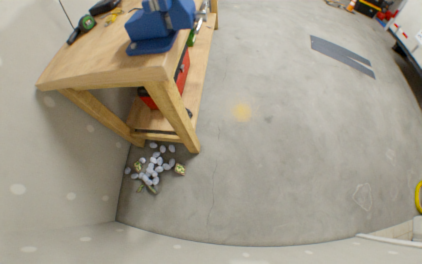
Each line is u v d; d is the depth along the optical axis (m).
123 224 0.928
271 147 1.111
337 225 0.821
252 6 2.056
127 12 0.470
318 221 0.858
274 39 1.635
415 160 0.879
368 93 1.259
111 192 0.943
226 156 1.109
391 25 1.197
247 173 1.049
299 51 1.535
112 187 0.958
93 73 0.327
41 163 0.441
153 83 0.415
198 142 1.057
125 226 0.897
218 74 1.427
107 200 0.893
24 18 0.252
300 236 0.835
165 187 1.044
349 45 1.618
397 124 1.074
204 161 1.105
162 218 0.956
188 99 1.032
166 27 0.311
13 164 0.308
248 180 1.029
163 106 0.535
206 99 1.317
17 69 0.294
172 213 0.968
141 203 1.002
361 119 1.140
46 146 0.470
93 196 0.765
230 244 0.863
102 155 0.864
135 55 0.329
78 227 0.596
